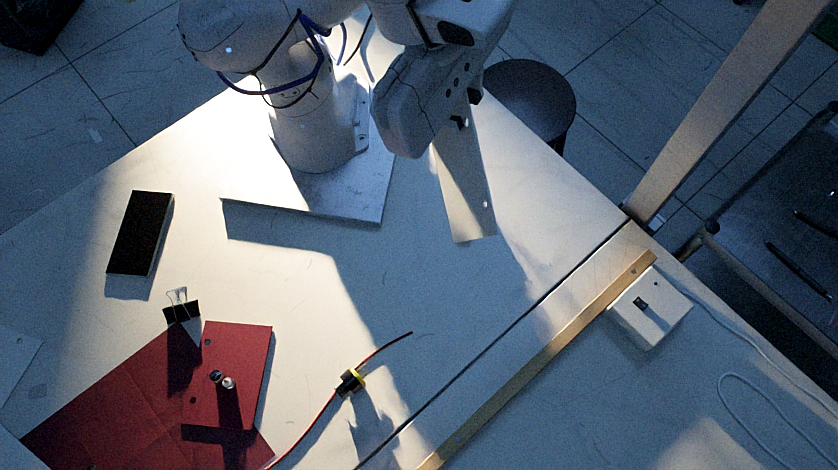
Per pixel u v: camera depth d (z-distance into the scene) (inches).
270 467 34.20
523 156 43.00
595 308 37.11
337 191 40.95
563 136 60.98
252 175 41.45
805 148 41.54
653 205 38.47
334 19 30.82
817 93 81.94
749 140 78.70
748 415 35.62
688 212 74.31
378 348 37.20
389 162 41.92
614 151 77.97
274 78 32.20
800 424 35.41
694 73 83.25
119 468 34.24
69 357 36.90
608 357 37.02
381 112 20.65
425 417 35.50
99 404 35.71
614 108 80.75
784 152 41.39
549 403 35.86
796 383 36.21
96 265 39.41
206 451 34.64
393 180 42.15
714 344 37.38
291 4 29.01
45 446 34.72
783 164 40.99
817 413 35.68
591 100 81.29
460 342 37.38
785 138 78.91
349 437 35.02
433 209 41.21
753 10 88.10
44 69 83.12
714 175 76.58
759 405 35.86
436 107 22.35
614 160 77.41
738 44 26.17
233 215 40.97
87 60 83.80
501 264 39.55
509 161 42.82
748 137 78.90
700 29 86.56
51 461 34.39
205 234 40.37
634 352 37.15
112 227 40.56
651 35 86.06
